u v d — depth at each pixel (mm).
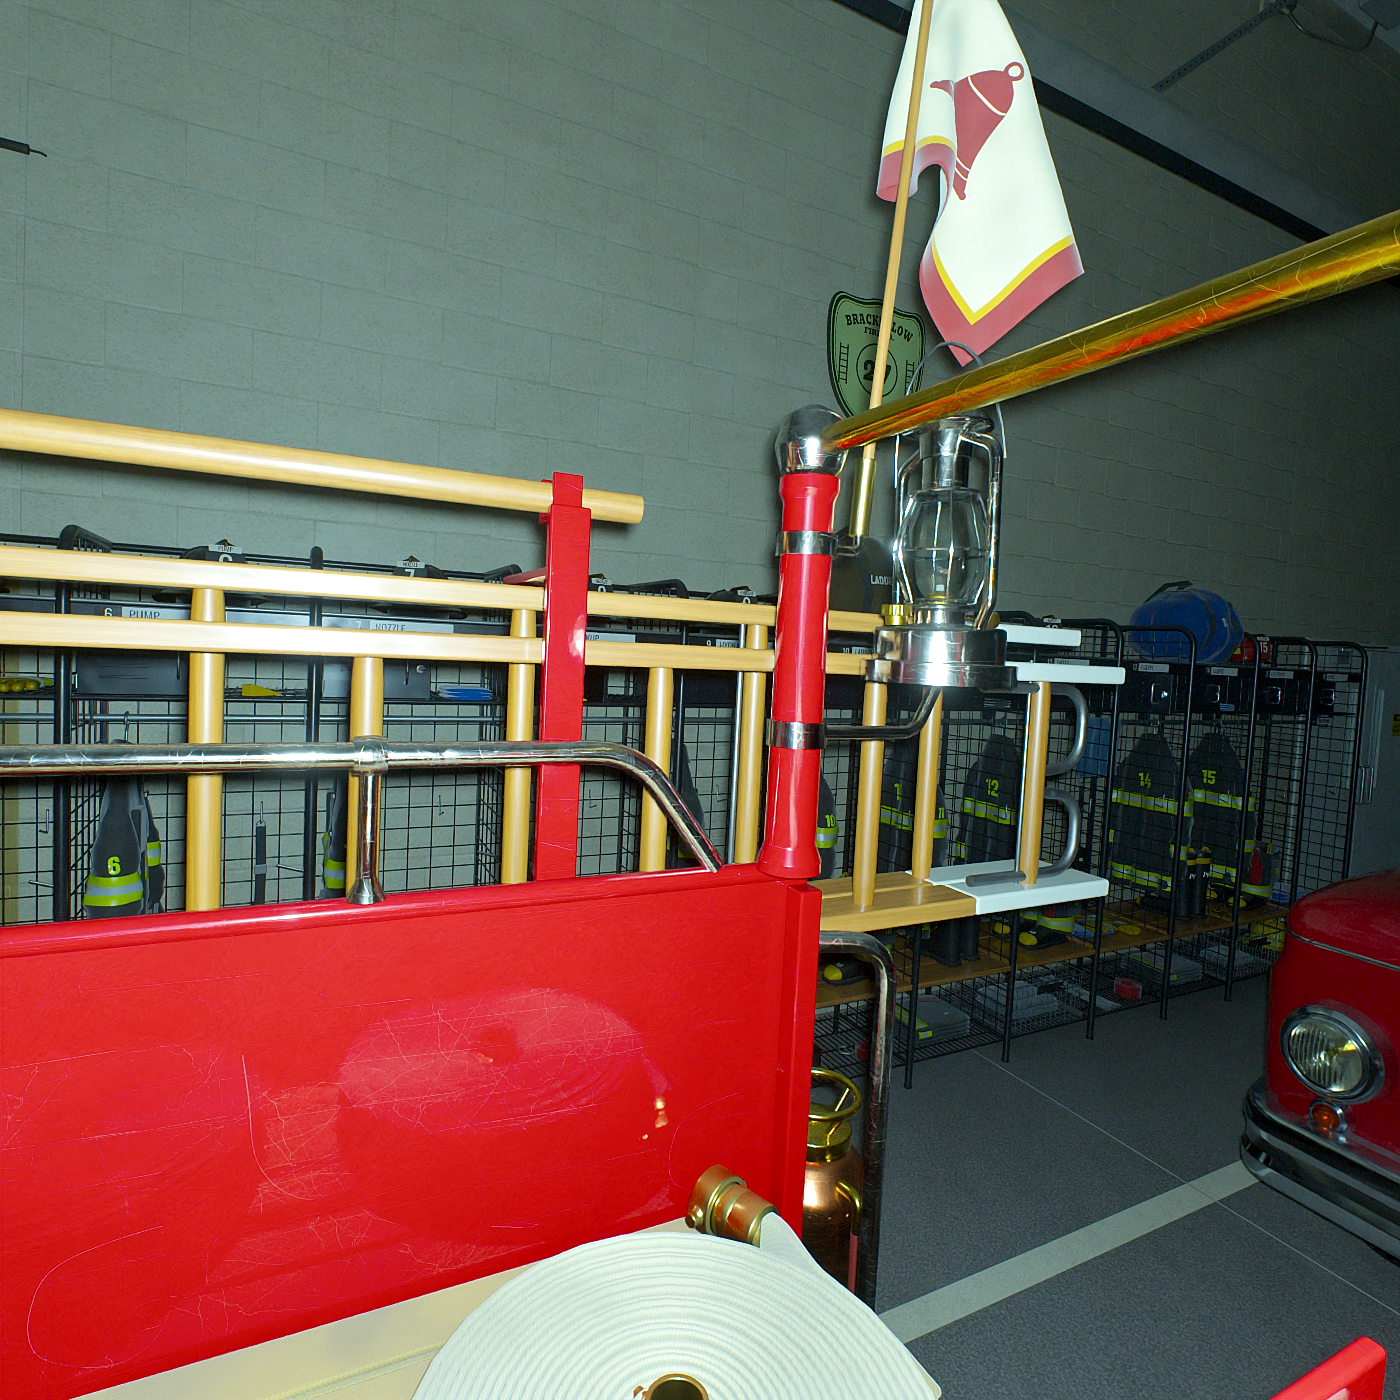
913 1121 3189
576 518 827
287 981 694
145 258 2493
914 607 943
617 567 3268
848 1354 631
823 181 3582
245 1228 691
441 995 754
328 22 2672
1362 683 4932
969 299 979
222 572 793
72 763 612
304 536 2748
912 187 931
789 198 3512
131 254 2476
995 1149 3028
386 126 2774
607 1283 690
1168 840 4304
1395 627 6167
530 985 793
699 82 3284
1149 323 507
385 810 2898
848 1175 1134
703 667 952
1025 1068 3649
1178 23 4582
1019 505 4260
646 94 3188
